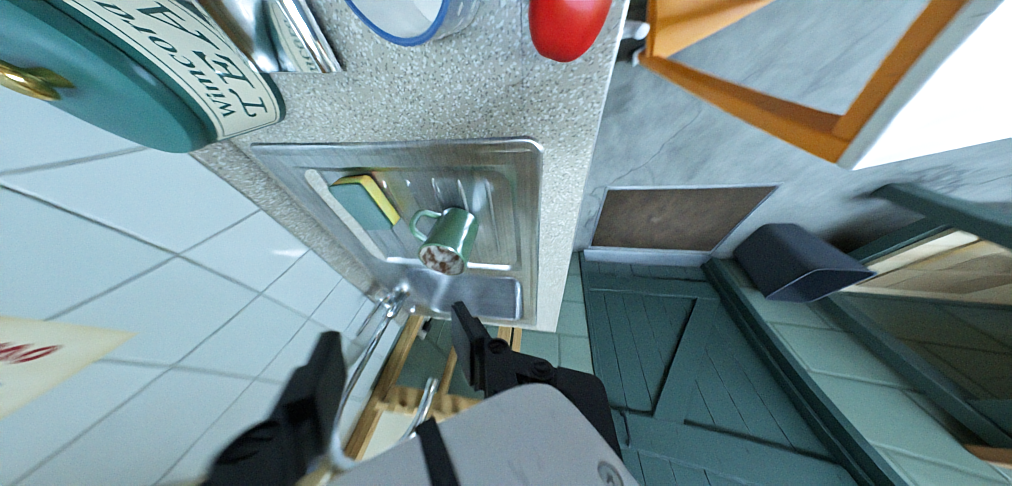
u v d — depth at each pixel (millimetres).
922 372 1000
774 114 311
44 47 181
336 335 102
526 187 312
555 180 299
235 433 372
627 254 1629
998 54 189
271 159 349
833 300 1203
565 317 1338
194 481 345
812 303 1284
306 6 198
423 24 184
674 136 1024
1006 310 1232
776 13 757
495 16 194
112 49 185
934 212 982
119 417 286
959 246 1008
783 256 1182
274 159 348
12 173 238
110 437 284
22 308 241
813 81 858
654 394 1115
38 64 191
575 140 257
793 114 297
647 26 247
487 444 55
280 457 60
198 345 327
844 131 245
